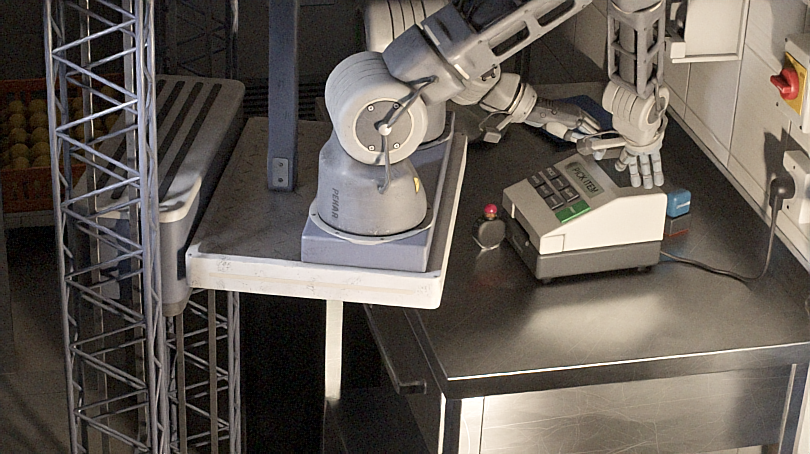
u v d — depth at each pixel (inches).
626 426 99.82
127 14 78.30
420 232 86.85
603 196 103.95
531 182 107.56
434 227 90.21
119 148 92.13
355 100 82.92
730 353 98.66
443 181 94.67
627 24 88.51
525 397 97.07
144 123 80.89
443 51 83.15
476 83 103.51
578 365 96.53
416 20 93.00
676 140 120.30
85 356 87.52
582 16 139.48
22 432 149.18
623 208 103.63
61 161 174.40
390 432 135.66
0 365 156.65
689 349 98.40
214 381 111.77
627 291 104.07
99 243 87.25
